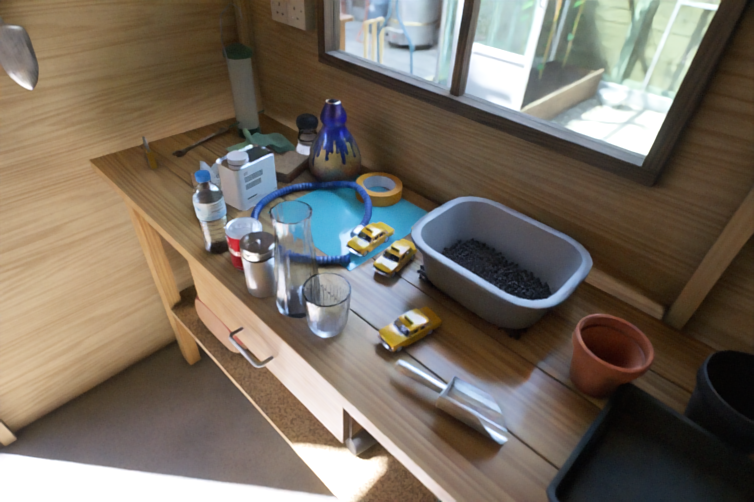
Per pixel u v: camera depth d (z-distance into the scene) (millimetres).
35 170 1159
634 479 594
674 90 4013
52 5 1029
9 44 959
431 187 1142
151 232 1316
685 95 656
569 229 921
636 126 3746
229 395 1614
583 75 4111
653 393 703
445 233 910
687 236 770
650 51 4010
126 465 1404
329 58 1146
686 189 739
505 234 906
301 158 1182
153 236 1327
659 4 3821
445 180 1098
